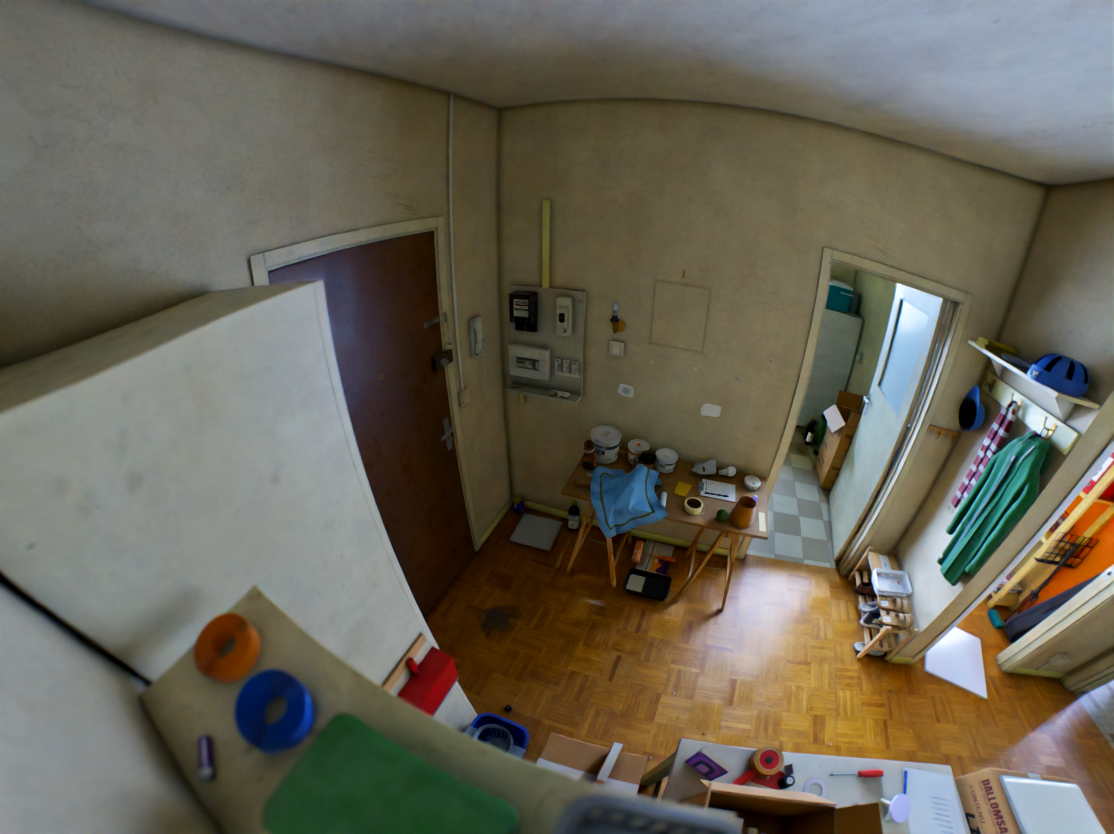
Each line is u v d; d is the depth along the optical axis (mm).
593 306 2124
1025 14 267
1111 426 638
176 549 341
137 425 285
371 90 972
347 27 597
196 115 509
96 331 458
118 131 379
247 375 446
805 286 1638
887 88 695
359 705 321
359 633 749
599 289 2066
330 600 660
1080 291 722
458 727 1330
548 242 2009
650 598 2299
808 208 1448
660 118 1498
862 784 658
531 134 1748
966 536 1180
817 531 2701
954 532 1330
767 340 1847
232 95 564
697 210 1678
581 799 199
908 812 525
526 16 691
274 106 687
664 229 1787
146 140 434
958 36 380
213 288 735
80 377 225
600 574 2488
